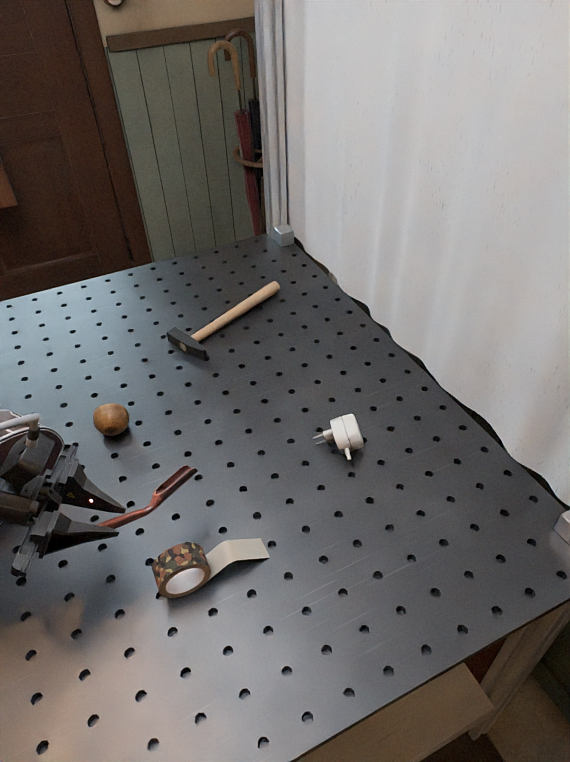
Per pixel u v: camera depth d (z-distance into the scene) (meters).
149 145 2.113
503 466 0.841
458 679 1.092
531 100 0.634
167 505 0.807
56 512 0.612
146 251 2.356
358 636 0.665
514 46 0.632
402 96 0.824
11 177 1.983
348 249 1.115
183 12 1.901
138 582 0.723
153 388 0.988
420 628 0.670
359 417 0.922
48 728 0.607
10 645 0.672
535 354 0.747
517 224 0.710
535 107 0.633
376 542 0.754
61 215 2.137
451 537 0.757
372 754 1.008
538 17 0.594
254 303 1.142
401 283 0.981
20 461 0.559
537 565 0.725
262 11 1.039
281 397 0.962
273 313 1.140
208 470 0.851
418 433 0.893
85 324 1.131
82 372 1.024
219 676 0.638
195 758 0.583
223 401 0.959
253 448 0.880
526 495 0.803
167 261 1.300
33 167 1.994
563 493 0.786
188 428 0.915
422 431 0.896
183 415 0.937
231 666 0.645
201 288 1.214
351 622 0.678
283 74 1.140
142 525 0.784
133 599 0.707
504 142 0.683
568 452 0.758
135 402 0.963
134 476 0.847
